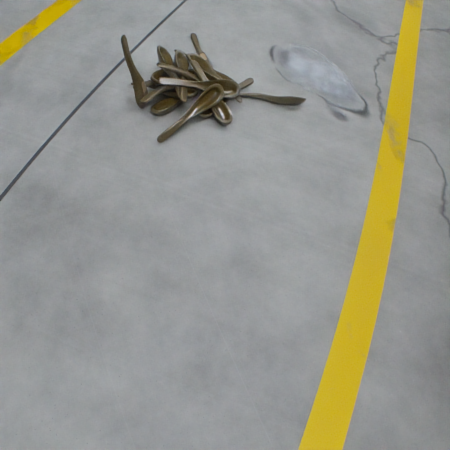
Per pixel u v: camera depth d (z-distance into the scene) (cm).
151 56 58.8
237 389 35.5
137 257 41.3
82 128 49.7
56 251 40.6
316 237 45.0
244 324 38.9
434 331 40.4
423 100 61.3
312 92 58.2
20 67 55.0
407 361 38.3
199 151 49.6
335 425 34.4
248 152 50.4
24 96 51.9
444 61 68.9
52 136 48.6
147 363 35.9
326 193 48.4
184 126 51.6
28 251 40.2
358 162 51.8
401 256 44.9
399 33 72.0
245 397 35.2
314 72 60.9
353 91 59.8
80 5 65.1
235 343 37.8
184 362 36.3
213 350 37.2
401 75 64.1
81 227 42.4
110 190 45.2
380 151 53.4
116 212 43.8
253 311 39.7
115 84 54.6
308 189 48.4
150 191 45.7
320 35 67.4
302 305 40.6
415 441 34.2
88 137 49.0
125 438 32.1
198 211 45.1
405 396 36.4
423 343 39.5
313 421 34.5
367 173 51.0
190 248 42.6
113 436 32.1
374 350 38.7
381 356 38.4
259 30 65.8
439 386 37.2
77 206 43.7
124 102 52.9
